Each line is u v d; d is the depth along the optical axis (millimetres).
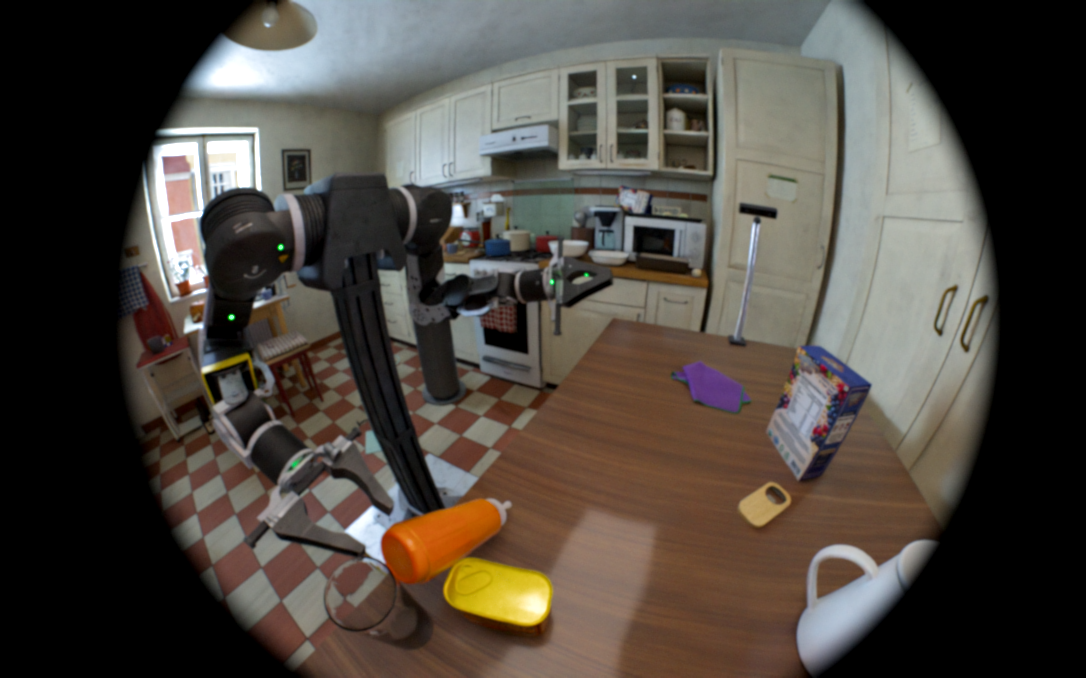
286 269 266
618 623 213
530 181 2037
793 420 407
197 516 614
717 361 778
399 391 466
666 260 1386
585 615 225
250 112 1287
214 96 962
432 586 245
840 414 304
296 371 1719
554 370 1858
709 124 1243
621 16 1157
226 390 187
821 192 937
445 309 560
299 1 618
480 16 1146
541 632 198
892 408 457
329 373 2020
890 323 518
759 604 200
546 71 1442
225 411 172
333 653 138
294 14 432
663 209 1621
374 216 346
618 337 941
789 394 430
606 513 364
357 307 379
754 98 919
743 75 895
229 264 185
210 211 180
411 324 2327
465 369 2226
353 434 277
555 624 215
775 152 976
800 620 160
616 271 1463
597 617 222
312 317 2345
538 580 213
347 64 1334
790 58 761
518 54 1667
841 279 938
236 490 835
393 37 1186
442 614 214
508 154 1735
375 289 395
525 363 1899
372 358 413
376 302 404
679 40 1301
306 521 165
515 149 1588
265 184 1632
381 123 2482
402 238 427
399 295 2271
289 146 1722
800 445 375
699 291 1345
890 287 526
